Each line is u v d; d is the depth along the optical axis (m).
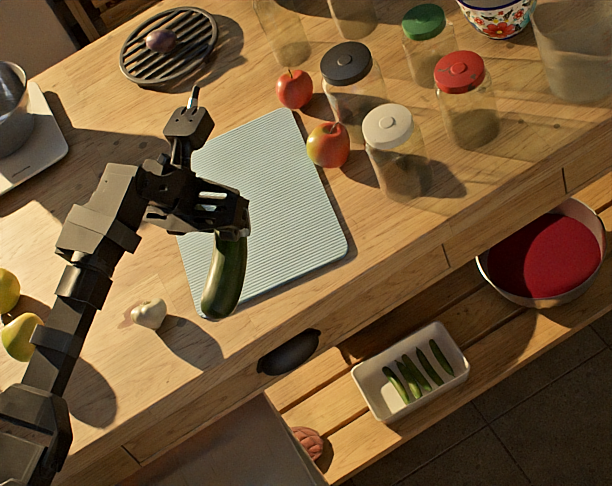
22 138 1.629
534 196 1.424
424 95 1.466
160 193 1.090
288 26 1.650
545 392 2.069
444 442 2.071
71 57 1.779
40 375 1.008
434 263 1.418
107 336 1.378
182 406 1.316
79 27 3.324
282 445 1.401
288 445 1.398
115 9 3.029
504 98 1.415
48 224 1.544
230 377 1.373
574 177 1.438
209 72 1.642
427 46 1.524
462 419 2.089
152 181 1.077
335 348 1.998
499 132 1.382
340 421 1.899
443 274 1.445
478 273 2.000
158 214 1.141
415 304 2.002
